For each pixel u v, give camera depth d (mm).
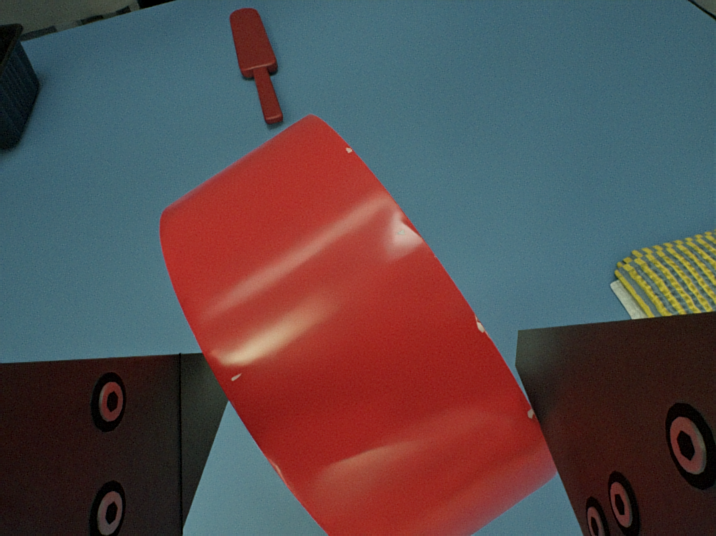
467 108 554
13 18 650
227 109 569
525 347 105
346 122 550
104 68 620
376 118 551
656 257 422
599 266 440
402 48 617
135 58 628
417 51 612
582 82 571
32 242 479
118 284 449
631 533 61
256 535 338
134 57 630
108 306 438
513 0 664
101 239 477
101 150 542
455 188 494
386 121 548
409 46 618
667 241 451
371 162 516
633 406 58
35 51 647
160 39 648
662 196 479
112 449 67
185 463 89
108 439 66
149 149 540
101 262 463
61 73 619
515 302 424
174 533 83
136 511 72
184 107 574
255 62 584
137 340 419
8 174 529
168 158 531
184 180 513
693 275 406
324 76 593
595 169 500
